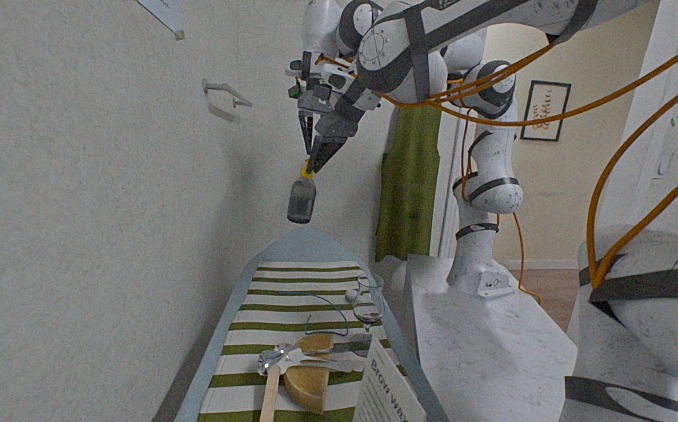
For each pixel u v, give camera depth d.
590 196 2.897
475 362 0.620
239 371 0.430
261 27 1.043
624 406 0.283
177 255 0.557
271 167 1.172
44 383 0.268
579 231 2.985
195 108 0.638
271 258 0.847
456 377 0.576
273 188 1.194
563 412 0.352
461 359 0.626
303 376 0.392
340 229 1.279
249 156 1.149
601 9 0.311
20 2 0.239
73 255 0.300
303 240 1.014
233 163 1.010
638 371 0.295
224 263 0.913
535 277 2.811
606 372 0.305
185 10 0.574
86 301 0.320
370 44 0.390
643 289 0.249
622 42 2.543
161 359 0.499
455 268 0.949
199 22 0.653
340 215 1.262
